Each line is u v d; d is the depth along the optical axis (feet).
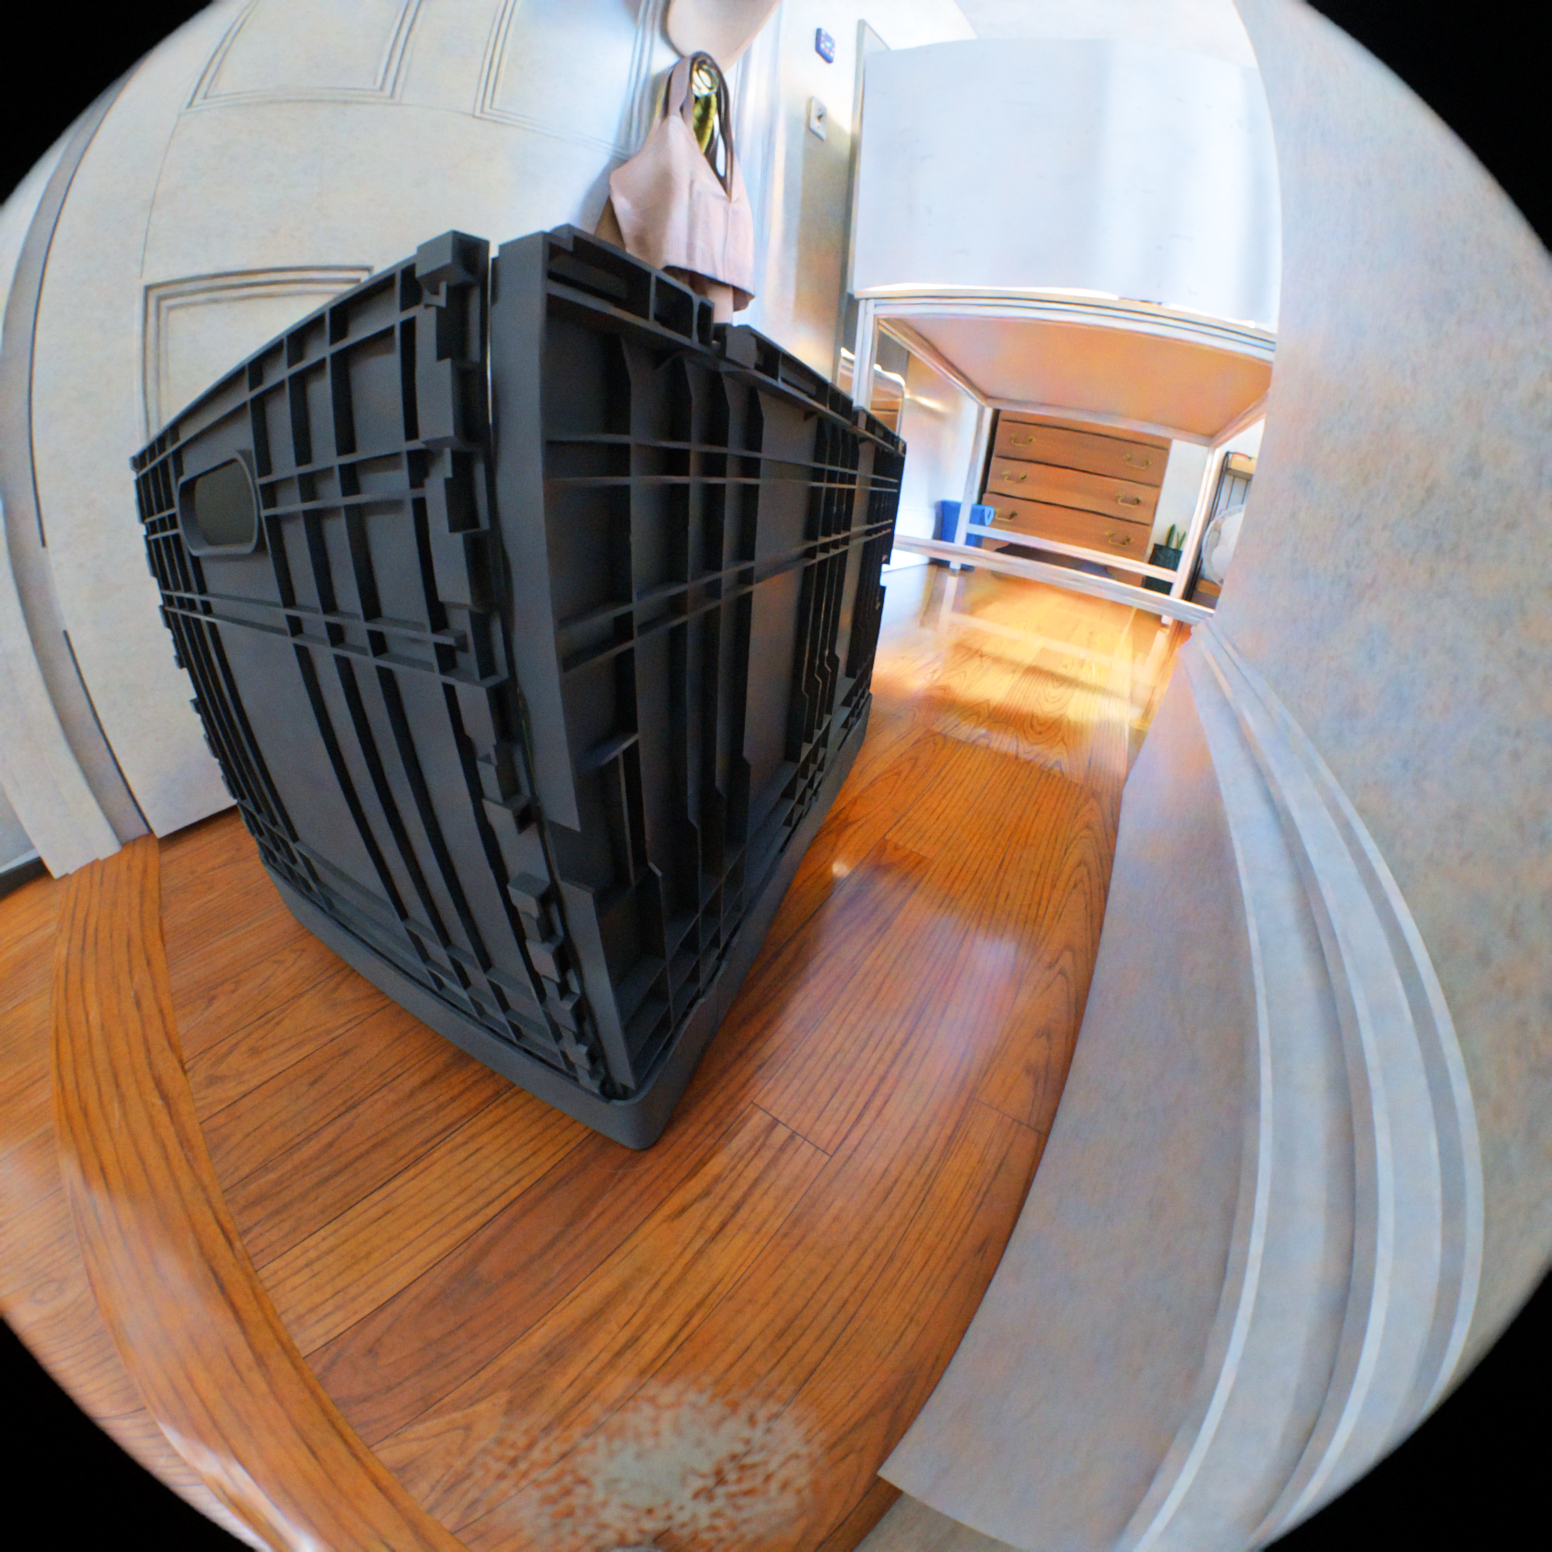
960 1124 0.878
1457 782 0.242
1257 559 1.075
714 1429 0.415
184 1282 0.336
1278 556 0.901
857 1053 1.021
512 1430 0.364
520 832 0.425
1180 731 1.294
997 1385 0.347
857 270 2.828
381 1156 0.707
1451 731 0.262
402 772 0.506
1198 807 0.899
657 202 1.452
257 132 0.480
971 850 1.641
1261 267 1.466
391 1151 0.721
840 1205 0.747
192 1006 0.834
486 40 0.719
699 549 0.580
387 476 0.325
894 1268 0.647
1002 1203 0.733
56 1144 0.374
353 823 0.640
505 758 0.408
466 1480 0.265
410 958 0.825
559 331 0.294
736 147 2.242
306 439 0.337
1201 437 4.389
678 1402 0.449
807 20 1.797
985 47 1.428
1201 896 0.704
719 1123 0.875
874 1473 0.347
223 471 0.705
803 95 2.291
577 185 1.384
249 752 0.751
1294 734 0.615
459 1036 0.869
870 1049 1.030
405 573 0.364
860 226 2.641
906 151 2.181
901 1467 0.319
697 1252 0.666
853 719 1.860
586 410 0.348
